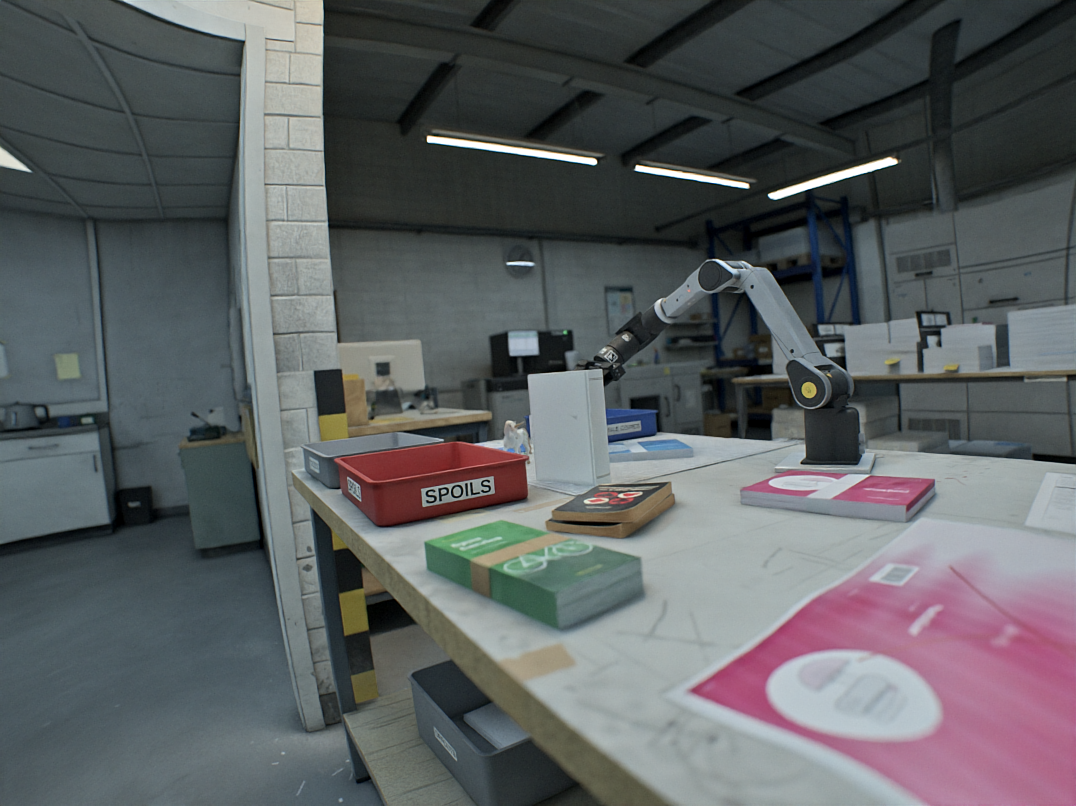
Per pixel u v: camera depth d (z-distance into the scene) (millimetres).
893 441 3103
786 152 7597
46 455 3964
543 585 444
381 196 5833
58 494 3994
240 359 3681
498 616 463
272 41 1576
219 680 1927
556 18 4219
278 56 1587
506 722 1274
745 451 1135
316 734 1603
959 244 4240
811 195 6620
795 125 6086
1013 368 2562
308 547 1644
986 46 5023
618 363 1177
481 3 3929
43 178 3740
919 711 277
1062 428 3807
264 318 1578
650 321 1218
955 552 482
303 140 1637
